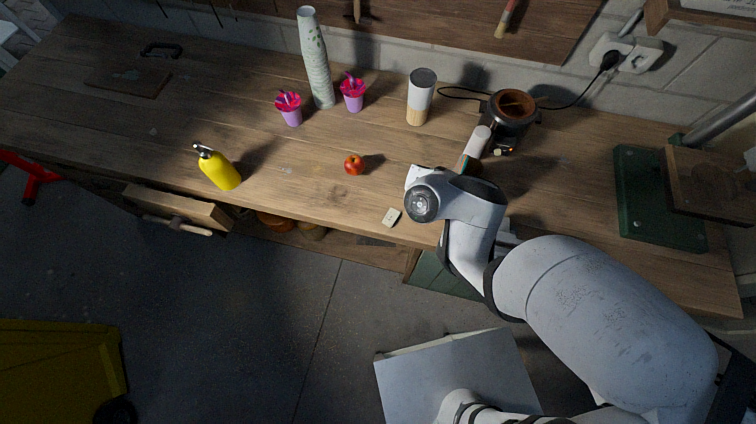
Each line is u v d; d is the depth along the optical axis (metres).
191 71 1.200
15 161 1.797
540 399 1.507
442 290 1.569
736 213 0.748
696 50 0.877
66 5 1.312
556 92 1.110
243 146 1.054
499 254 0.769
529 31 0.926
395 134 1.079
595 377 0.233
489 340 0.872
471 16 0.924
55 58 1.225
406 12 0.962
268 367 1.558
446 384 0.825
